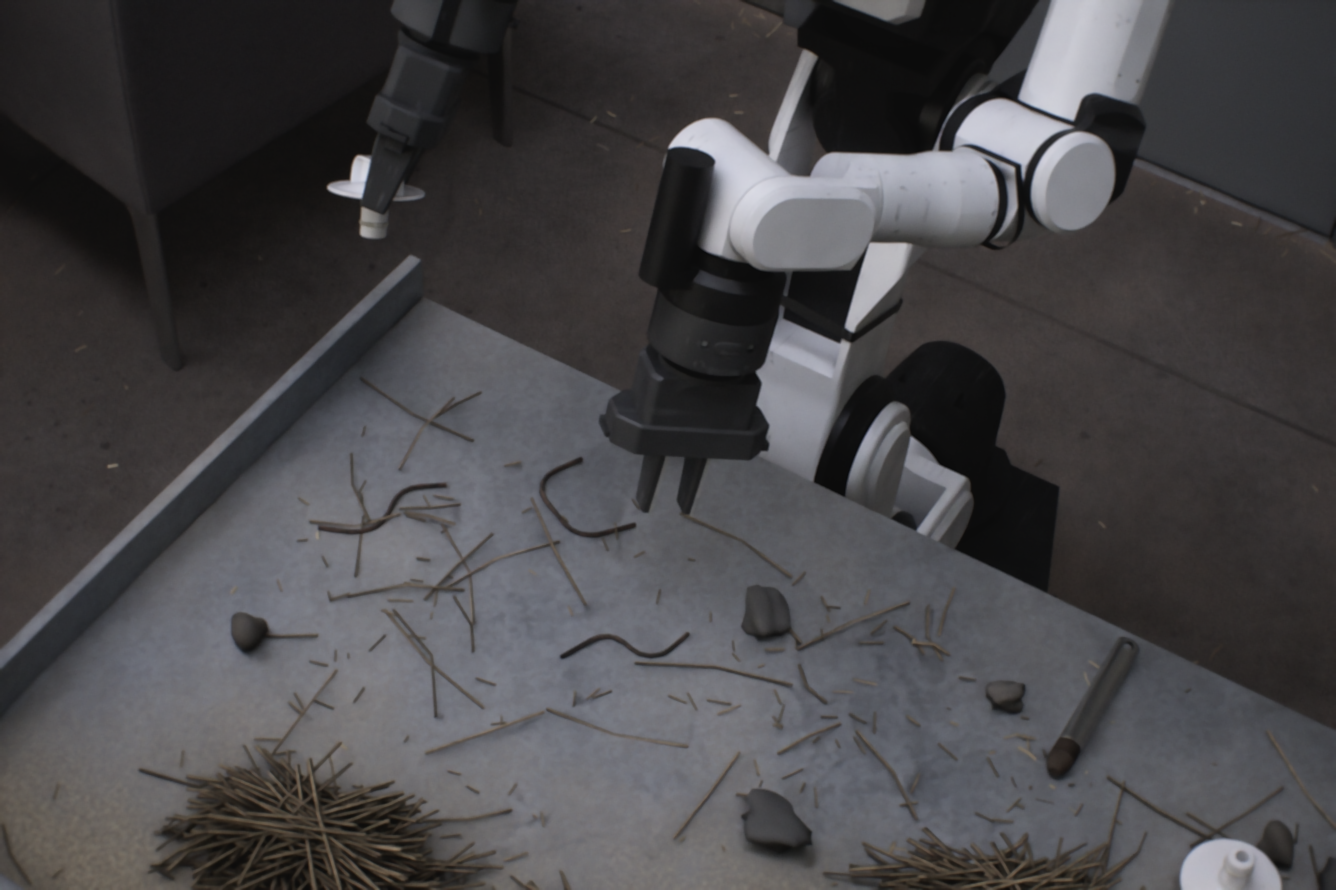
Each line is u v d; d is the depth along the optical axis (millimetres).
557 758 1688
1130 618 2828
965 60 1992
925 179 1627
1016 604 1807
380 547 1823
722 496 1875
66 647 1737
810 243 1552
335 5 2885
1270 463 3021
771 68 3568
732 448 1654
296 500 1854
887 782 1684
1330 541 2928
